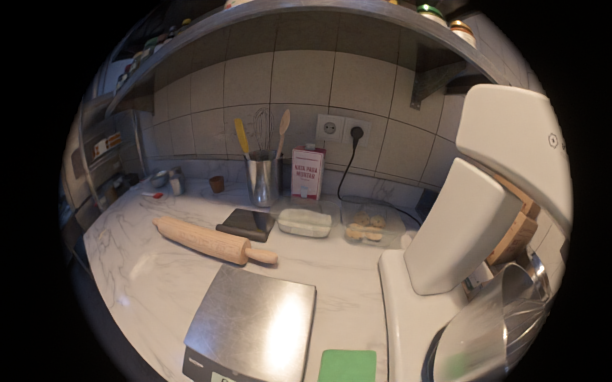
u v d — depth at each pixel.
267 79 0.377
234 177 0.589
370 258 0.350
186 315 0.171
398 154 0.474
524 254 0.172
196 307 0.193
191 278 0.239
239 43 0.218
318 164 0.415
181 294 0.201
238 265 0.295
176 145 0.534
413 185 0.523
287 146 0.512
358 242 0.392
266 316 0.181
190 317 0.172
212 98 0.412
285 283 0.233
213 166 0.568
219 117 0.459
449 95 0.288
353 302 0.255
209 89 0.388
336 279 0.297
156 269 0.220
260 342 0.146
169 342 0.110
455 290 0.217
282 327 0.171
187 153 0.557
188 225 0.289
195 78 0.350
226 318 0.164
